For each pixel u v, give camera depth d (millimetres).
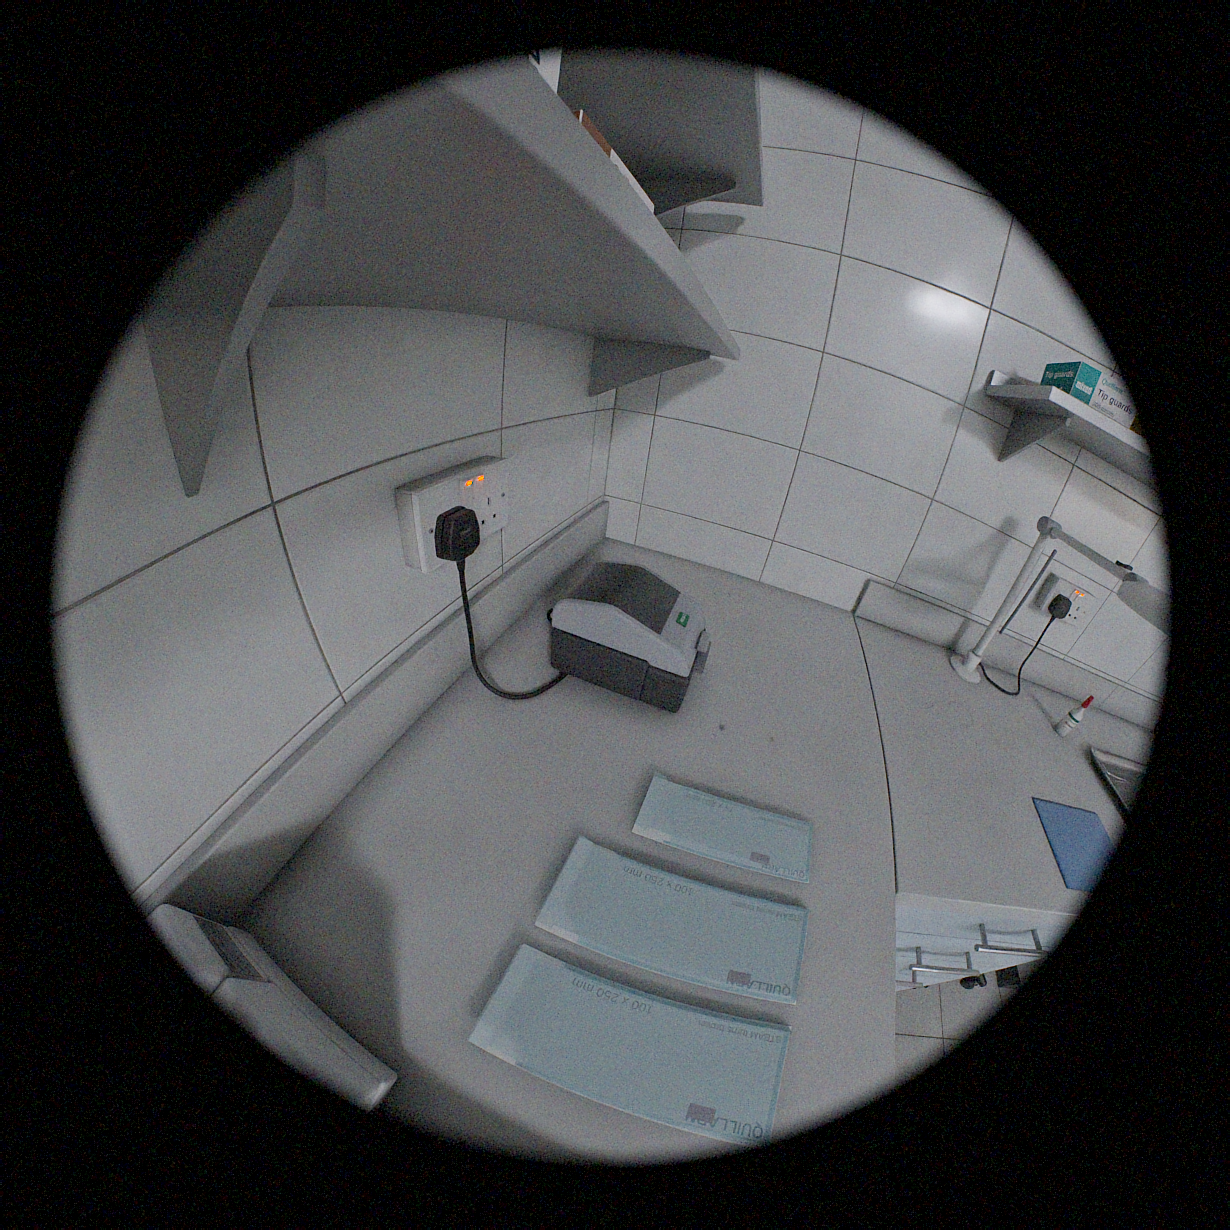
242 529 188
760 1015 197
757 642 637
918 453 555
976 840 315
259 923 189
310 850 264
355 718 324
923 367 472
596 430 709
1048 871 253
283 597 237
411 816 326
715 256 514
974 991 574
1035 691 580
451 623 450
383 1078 116
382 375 255
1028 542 512
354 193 52
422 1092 127
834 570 744
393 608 367
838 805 381
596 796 382
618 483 836
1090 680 520
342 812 308
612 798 382
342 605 300
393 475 313
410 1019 170
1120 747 417
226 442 157
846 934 251
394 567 353
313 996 159
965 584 622
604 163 68
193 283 58
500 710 462
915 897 275
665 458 768
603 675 492
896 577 690
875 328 477
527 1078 150
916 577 669
